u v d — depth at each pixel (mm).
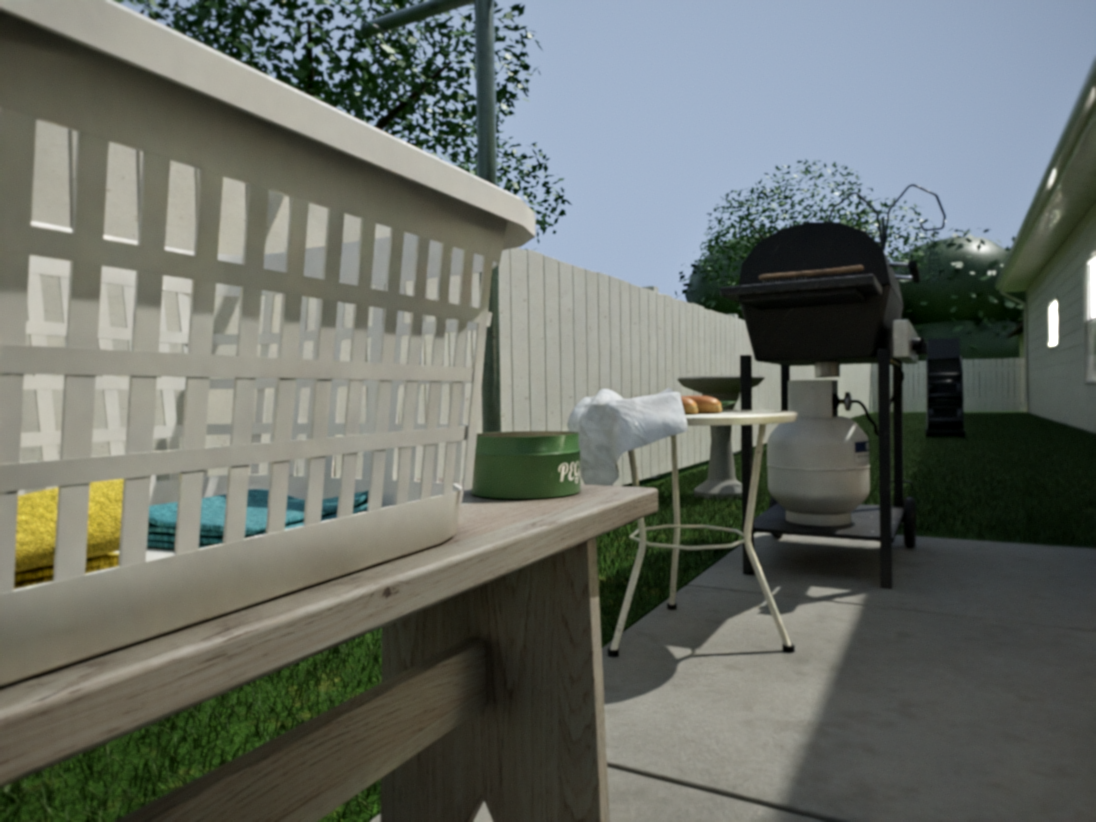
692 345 5385
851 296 1952
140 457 336
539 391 3369
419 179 452
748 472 2260
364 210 447
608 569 2278
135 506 337
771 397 7770
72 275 300
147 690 324
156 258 331
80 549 317
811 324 2176
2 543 289
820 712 1288
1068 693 1350
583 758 805
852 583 2144
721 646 1631
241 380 381
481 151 2049
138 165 1713
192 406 357
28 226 283
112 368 319
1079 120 6129
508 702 851
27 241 283
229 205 1923
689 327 5326
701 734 1212
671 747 1170
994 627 1729
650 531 2911
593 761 799
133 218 1696
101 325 662
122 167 1674
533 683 834
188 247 1818
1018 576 2192
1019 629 1712
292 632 396
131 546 337
